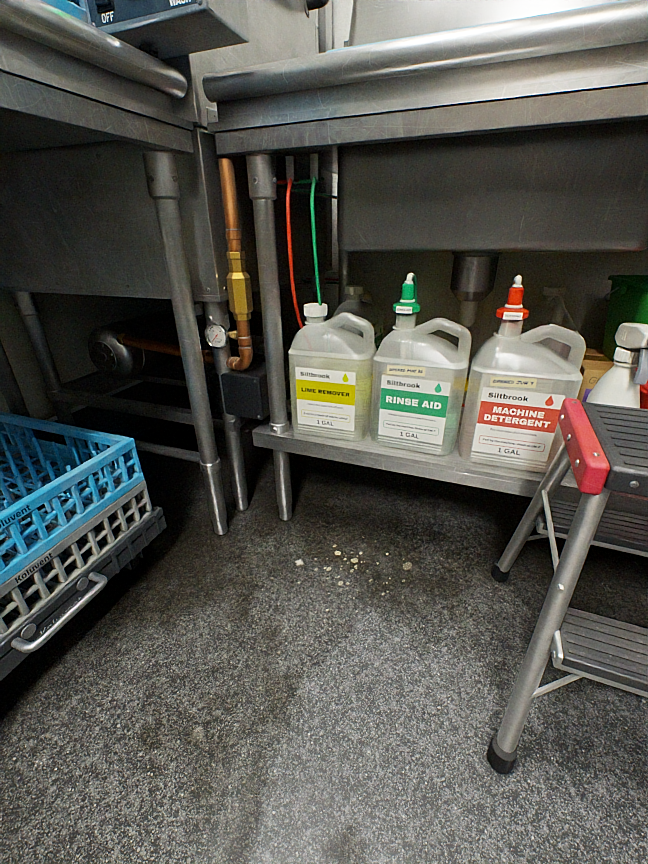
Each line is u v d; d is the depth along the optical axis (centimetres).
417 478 123.9
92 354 119.9
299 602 83.5
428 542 98.7
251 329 119.3
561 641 49.3
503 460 78.2
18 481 69.6
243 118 68.4
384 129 59.2
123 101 53.9
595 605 81.7
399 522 105.6
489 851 49.8
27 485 80.2
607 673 45.9
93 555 75.4
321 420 89.5
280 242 101.7
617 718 63.0
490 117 54.3
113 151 75.7
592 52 50.4
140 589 87.1
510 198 65.0
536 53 50.7
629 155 57.9
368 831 51.6
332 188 133.7
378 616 80.2
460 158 65.1
